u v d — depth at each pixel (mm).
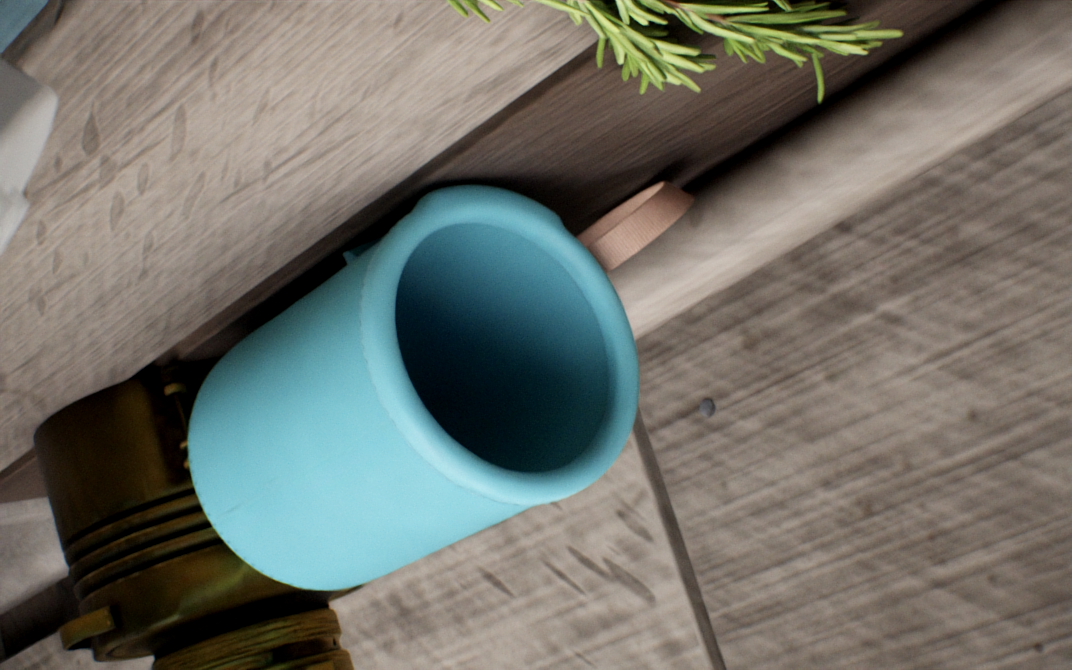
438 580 714
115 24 330
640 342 631
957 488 543
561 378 514
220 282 502
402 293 531
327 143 425
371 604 745
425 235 466
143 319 512
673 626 627
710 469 611
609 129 481
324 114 407
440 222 469
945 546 547
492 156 472
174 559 554
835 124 507
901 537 558
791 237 532
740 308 598
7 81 56
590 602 655
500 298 521
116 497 562
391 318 447
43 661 944
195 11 336
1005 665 534
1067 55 456
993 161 528
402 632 732
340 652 585
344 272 482
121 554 561
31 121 56
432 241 495
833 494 575
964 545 542
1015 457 528
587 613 656
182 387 560
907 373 553
